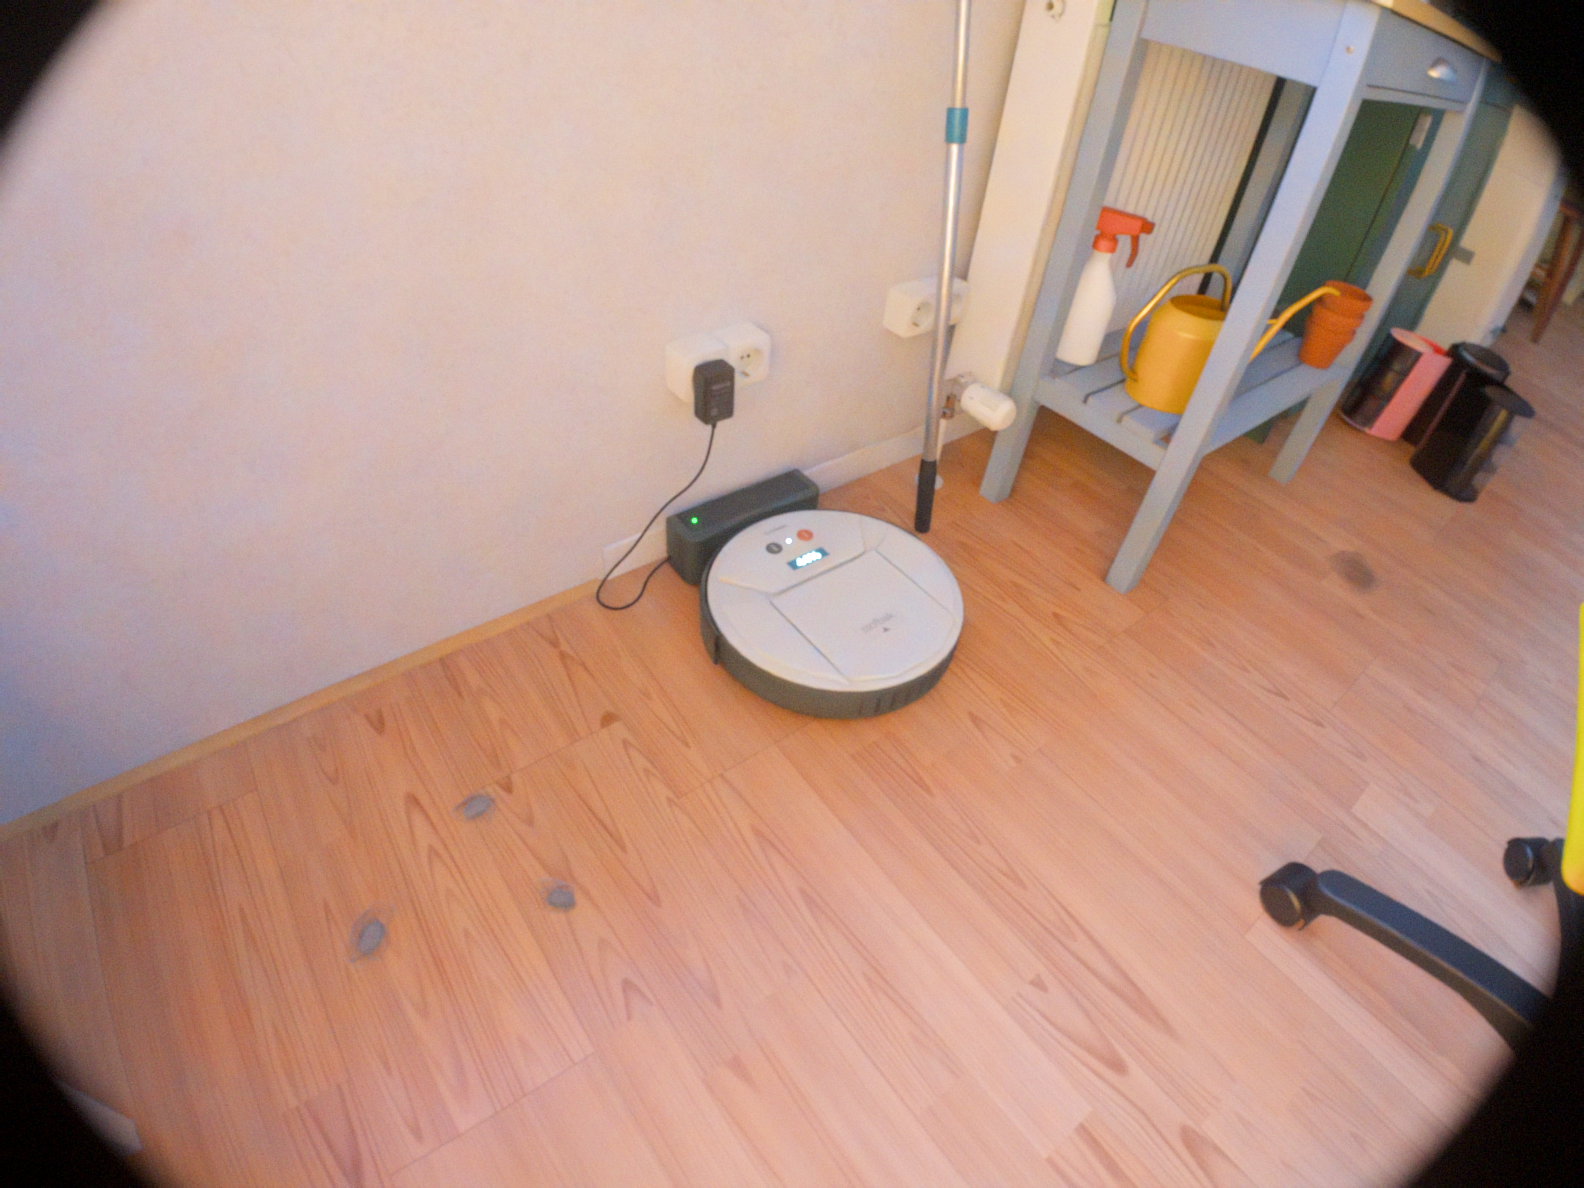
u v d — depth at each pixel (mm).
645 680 943
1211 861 805
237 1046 603
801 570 981
